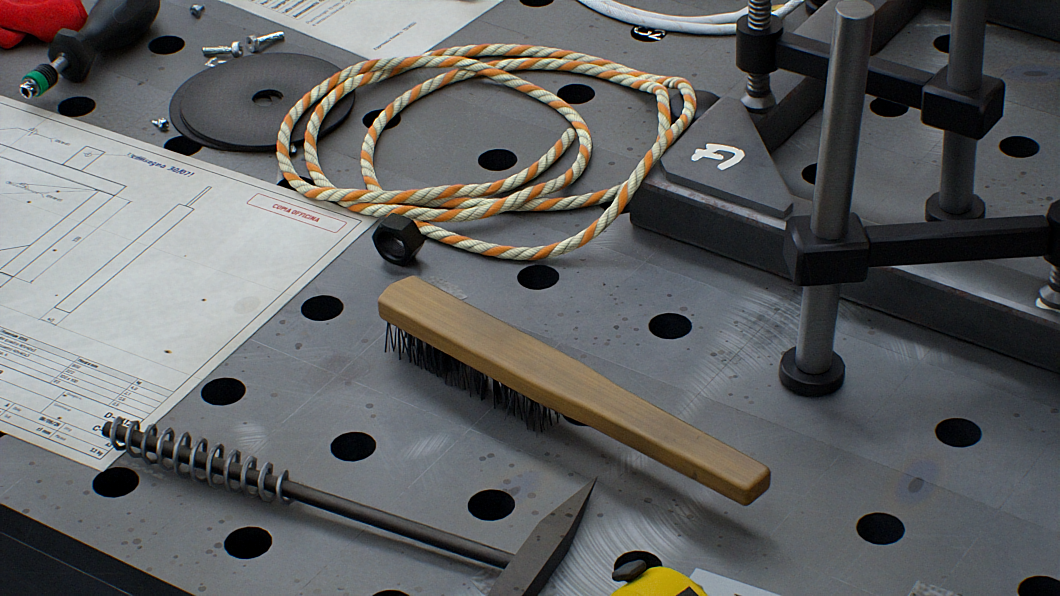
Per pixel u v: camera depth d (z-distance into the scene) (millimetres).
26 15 1878
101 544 1444
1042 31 1852
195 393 1552
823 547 1424
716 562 1416
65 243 1683
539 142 1766
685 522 1444
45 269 1660
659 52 1857
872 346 1569
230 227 1692
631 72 1821
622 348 1575
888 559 1414
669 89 1816
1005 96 1795
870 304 1596
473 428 1517
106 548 1441
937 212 1665
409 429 1518
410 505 1463
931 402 1524
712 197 1635
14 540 1489
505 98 1813
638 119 1786
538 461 1491
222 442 1514
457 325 1530
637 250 1659
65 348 1591
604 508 1456
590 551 1427
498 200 1695
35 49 1888
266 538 1453
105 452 1508
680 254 1654
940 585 1396
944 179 1653
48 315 1620
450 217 1674
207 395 1565
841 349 1568
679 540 1432
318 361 1574
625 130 1775
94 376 1567
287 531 1448
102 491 1503
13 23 1883
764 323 1591
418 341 1554
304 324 1605
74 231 1694
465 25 1896
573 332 1590
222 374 1566
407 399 1541
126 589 1446
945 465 1477
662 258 1651
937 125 1622
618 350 1574
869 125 1770
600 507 1456
